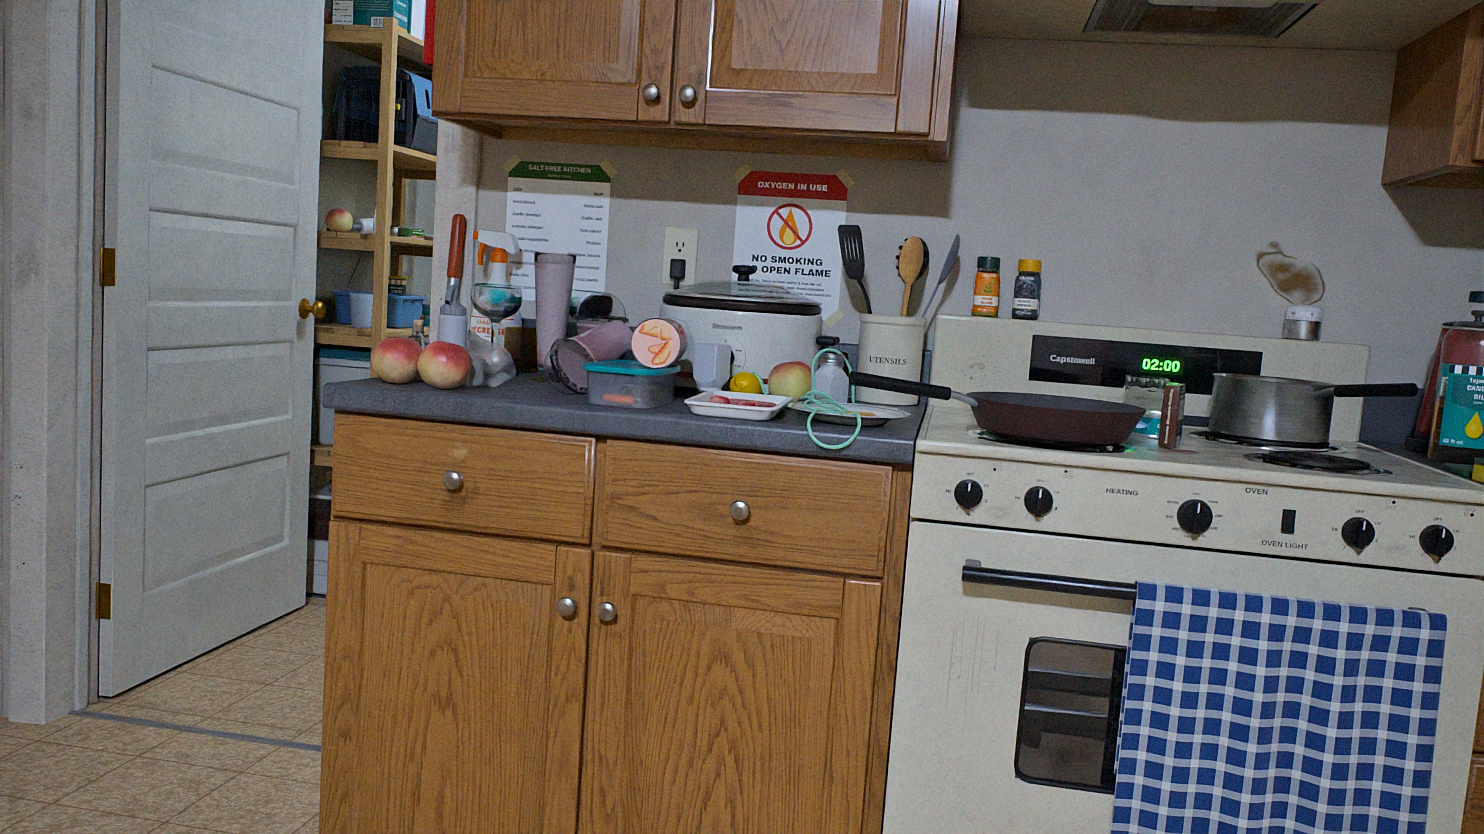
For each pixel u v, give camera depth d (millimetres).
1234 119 2144
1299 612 1514
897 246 2274
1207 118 2152
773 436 1705
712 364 1956
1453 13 1813
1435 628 1486
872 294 2291
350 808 1904
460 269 2392
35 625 2690
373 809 1898
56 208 2610
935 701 1674
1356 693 1511
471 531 1842
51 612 2704
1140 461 1588
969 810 1680
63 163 2619
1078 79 2186
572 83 2033
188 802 2383
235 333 3245
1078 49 2181
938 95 1943
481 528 1821
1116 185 2191
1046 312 2235
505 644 1829
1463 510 1533
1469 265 2096
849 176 2277
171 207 2931
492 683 1839
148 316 2882
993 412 1688
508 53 2049
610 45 2015
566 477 1784
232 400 3263
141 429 2892
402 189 4371
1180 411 1776
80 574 2769
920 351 2171
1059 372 2166
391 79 3611
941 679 1670
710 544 1753
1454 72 1824
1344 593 1561
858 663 1729
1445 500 1537
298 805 2404
